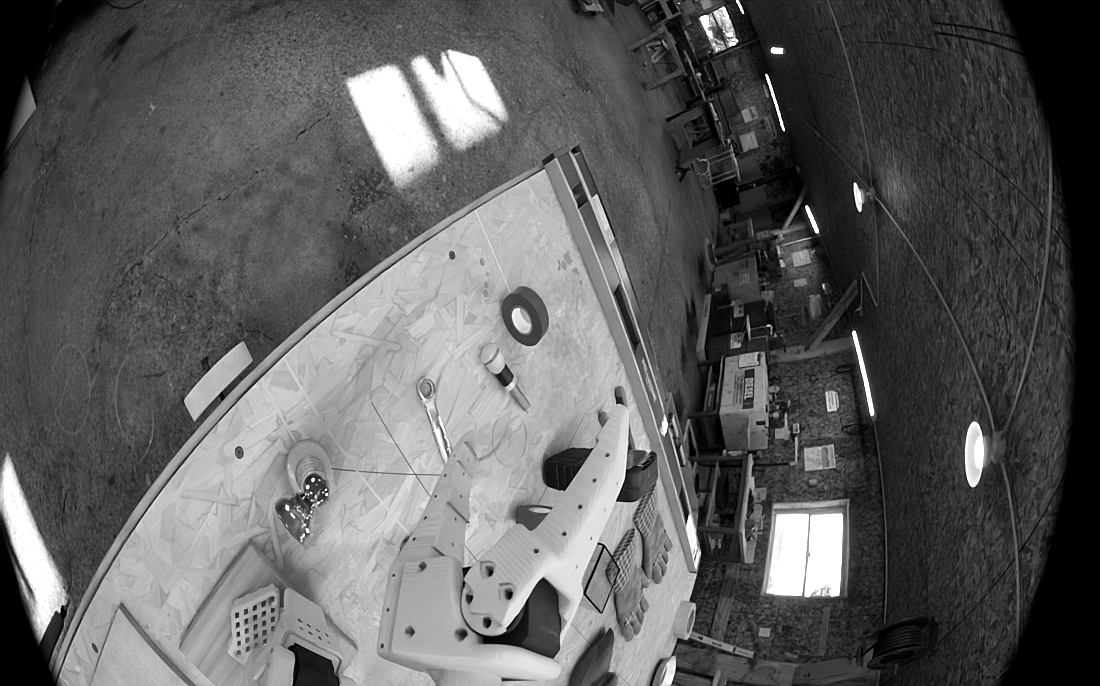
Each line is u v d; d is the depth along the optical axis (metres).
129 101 0.353
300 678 0.118
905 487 1.219
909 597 0.742
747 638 2.011
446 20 1.620
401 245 1.346
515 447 0.461
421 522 0.130
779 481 2.882
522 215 0.523
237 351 0.279
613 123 3.107
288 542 0.234
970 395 0.442
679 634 0.826
